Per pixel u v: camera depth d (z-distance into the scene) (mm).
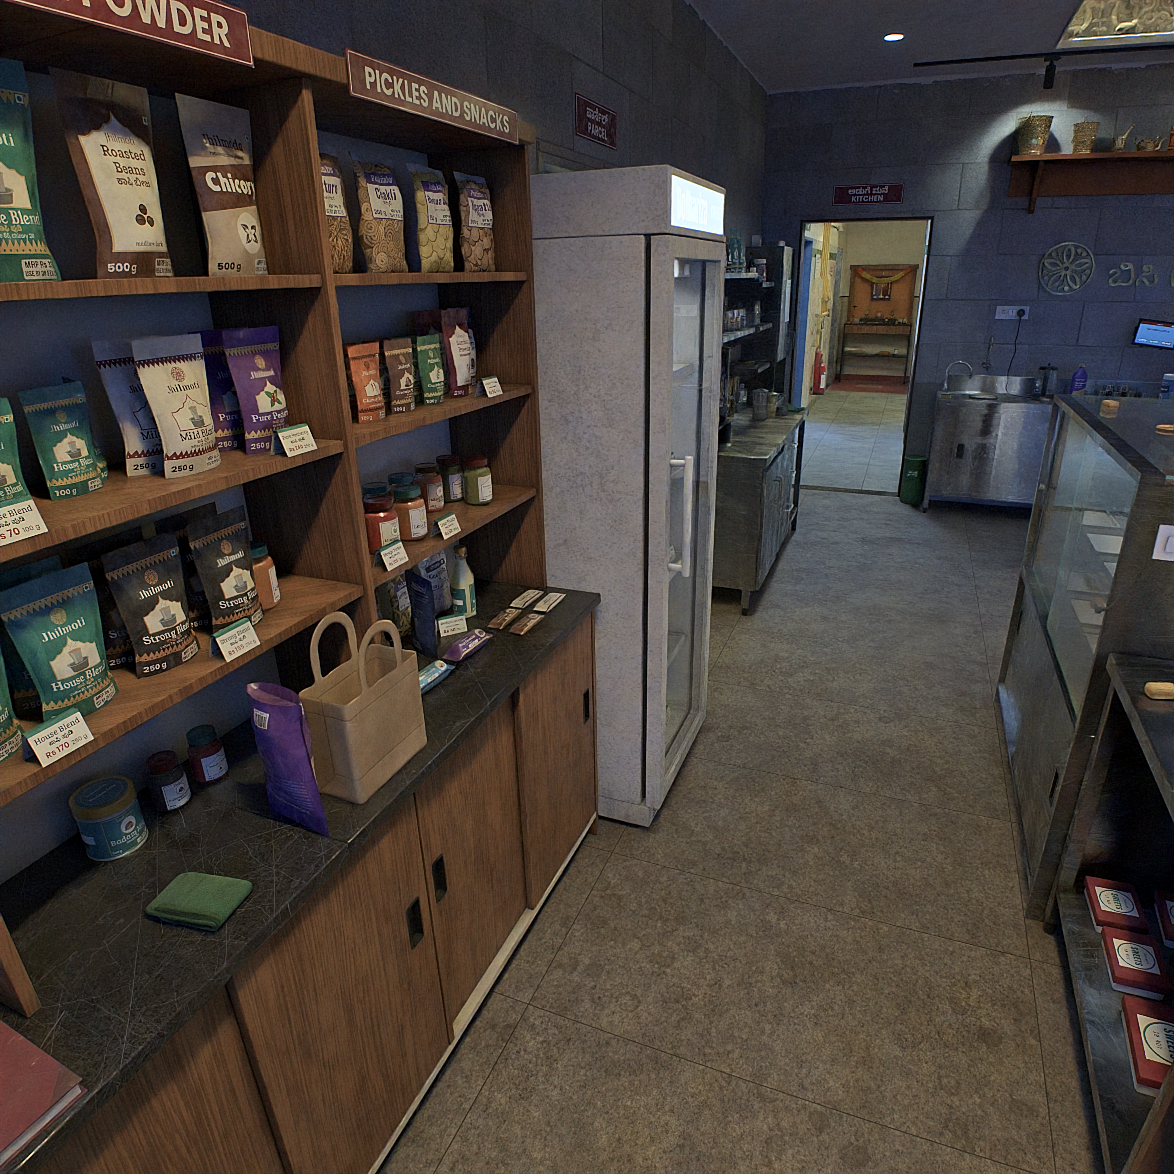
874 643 3741
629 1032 1829
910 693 3288
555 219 1897
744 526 3899
